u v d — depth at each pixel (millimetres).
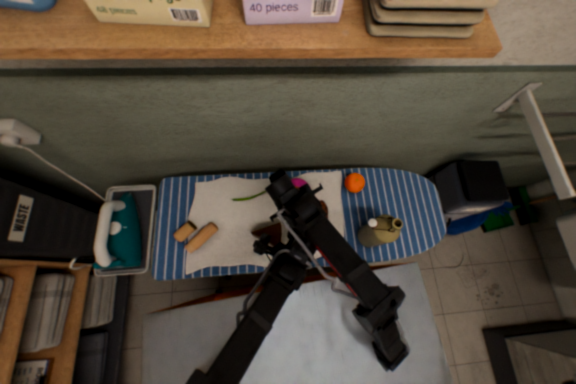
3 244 817
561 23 570
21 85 611
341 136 976
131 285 1591
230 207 903
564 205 1688
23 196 887
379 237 739
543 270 1828
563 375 1170
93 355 1264
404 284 830
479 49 384
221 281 1639
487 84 752
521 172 1607
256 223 892
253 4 332
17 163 967
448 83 733
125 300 1411
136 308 1554
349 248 478
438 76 702
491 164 1167
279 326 764
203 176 932
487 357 1621
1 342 827
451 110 868
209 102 726
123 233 794
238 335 415
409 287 828
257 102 743
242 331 421
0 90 620
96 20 341
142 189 916
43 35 327
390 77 690
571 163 720
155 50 339
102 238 721
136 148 935
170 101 708
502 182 1142
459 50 382
